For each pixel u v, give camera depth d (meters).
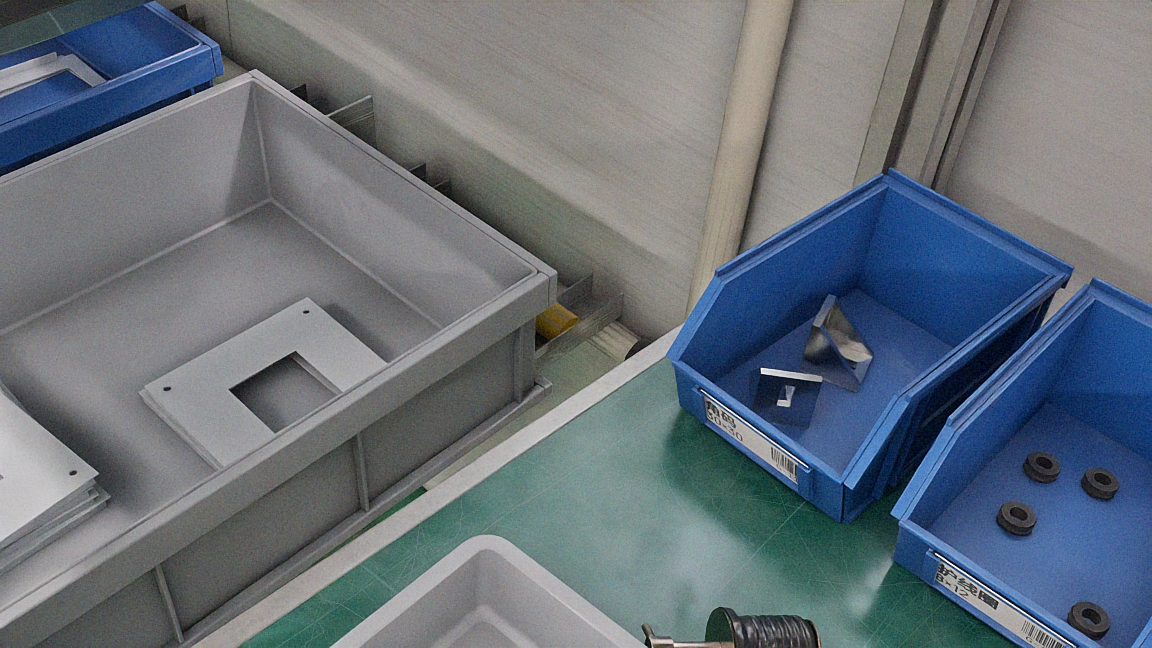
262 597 0.717
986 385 0.495
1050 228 0.678
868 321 0.633
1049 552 0.522
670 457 0.550
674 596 0.491
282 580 0.723
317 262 0.946
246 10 1.185
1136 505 0.548
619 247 0.943
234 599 0.707
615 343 0.953
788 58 0.754
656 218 0.900
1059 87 0.639
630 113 0.872
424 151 1.074
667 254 0.908
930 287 0.617
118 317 0.891
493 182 1.022
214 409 0.813
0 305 0.862
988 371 0.565
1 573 0.723
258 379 0.852
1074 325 0.547
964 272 0.599
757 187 0.817
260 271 0.936
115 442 0.804
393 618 0.421
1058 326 0.536
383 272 0.924
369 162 0.859
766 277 0.564
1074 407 0.587
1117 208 0.645
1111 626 0.494
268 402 0.836
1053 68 0.637
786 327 0.612
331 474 0.719
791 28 0.743
